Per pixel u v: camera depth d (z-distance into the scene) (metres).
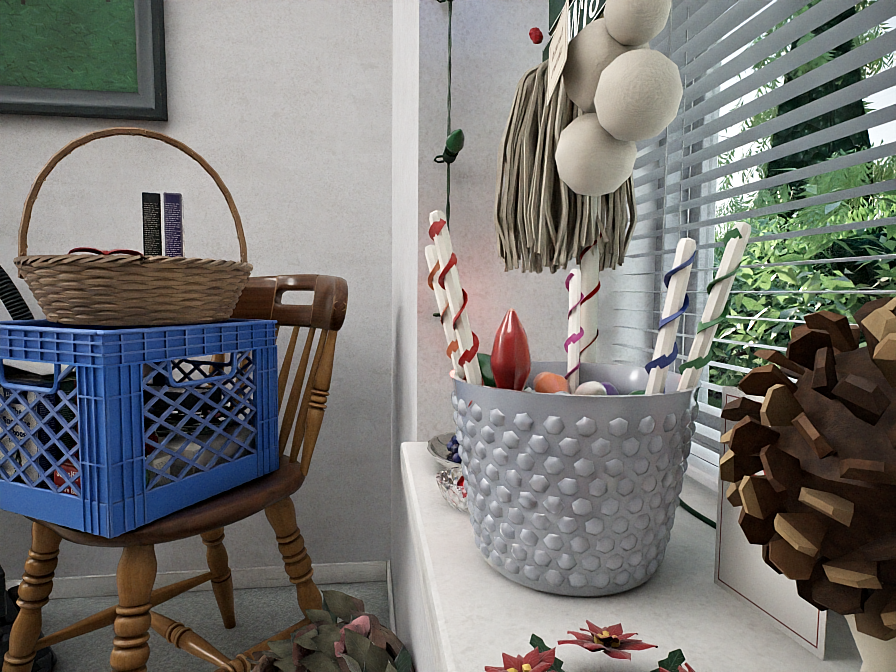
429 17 0.673
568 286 0.471
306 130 1.474
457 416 0.375
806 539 0.192
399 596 1.124
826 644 0.301
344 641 0.745
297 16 1.452
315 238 1.497
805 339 0.206
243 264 0.938
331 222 1.499
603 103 0.414
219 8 1.427
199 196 1.452
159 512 0.834
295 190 1.482
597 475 0.320
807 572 0.204
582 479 0.321
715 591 0.354
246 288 1.294
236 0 1.430
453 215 0.693
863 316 0.229
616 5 0.403
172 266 0.800
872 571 0.180
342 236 1.505
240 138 1.455
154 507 0.825
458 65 0.681
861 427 0.190
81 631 1.073
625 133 0.418
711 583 0.363
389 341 1.541
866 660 0.218
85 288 0.795
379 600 1.479
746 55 0.476
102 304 0.807
